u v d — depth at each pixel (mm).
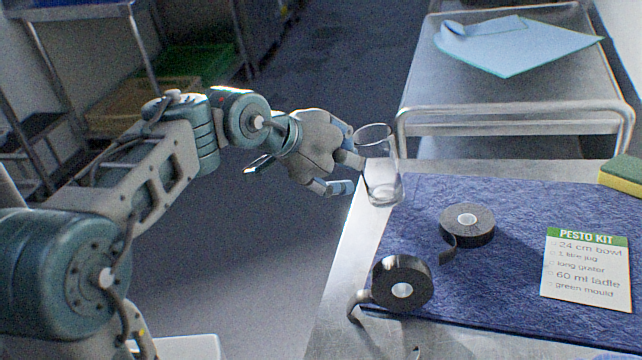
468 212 853
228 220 2497
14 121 1961
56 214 406
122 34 3508
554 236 816
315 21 4792
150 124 527
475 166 1007
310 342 723
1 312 380
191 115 550
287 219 2436
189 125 545
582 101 1090
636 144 1213
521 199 901
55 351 407
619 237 796
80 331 397
